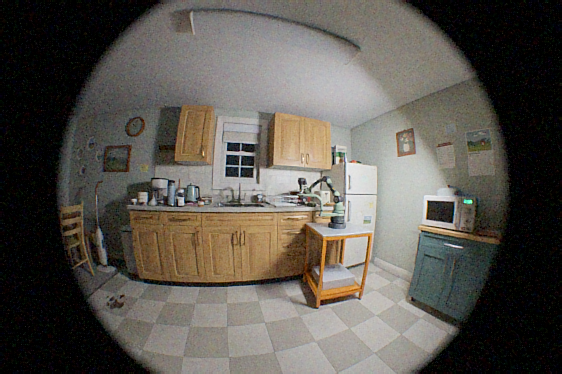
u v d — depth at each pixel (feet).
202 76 4.158
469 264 2.026
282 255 5.384
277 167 6.976
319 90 5.166
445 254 2.741
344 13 1.966
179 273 4.328
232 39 2.829
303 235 5.613
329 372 1.836
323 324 3.319
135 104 4.832
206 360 1.955
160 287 4.104
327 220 5.908
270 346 2.615
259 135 7.163
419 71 3.040
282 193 7.405
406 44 2.293
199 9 1.720
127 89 3.686
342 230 4.438
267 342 2.734
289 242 5.458
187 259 4.421
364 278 4.188
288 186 7.490
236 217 4.930
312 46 2.944
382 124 6.387
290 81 4.732
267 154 7.200
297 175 7.621
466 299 1.797
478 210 2.459
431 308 2.879
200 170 6.302
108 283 3.147
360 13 1.866
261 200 6.663
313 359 2.223
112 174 4.966
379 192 6.734
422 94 4.061
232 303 4.104
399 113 5.406
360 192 6.253
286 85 4.973
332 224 4.688
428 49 2.119
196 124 5.288
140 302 3.046
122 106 4.630
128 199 5.278
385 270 5.907
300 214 5.567
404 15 1.509
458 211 2.606
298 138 6.542
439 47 1.867
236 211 4.808
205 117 5.378
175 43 2.536
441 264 2.804
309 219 5.675
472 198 2.248
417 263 3.520
